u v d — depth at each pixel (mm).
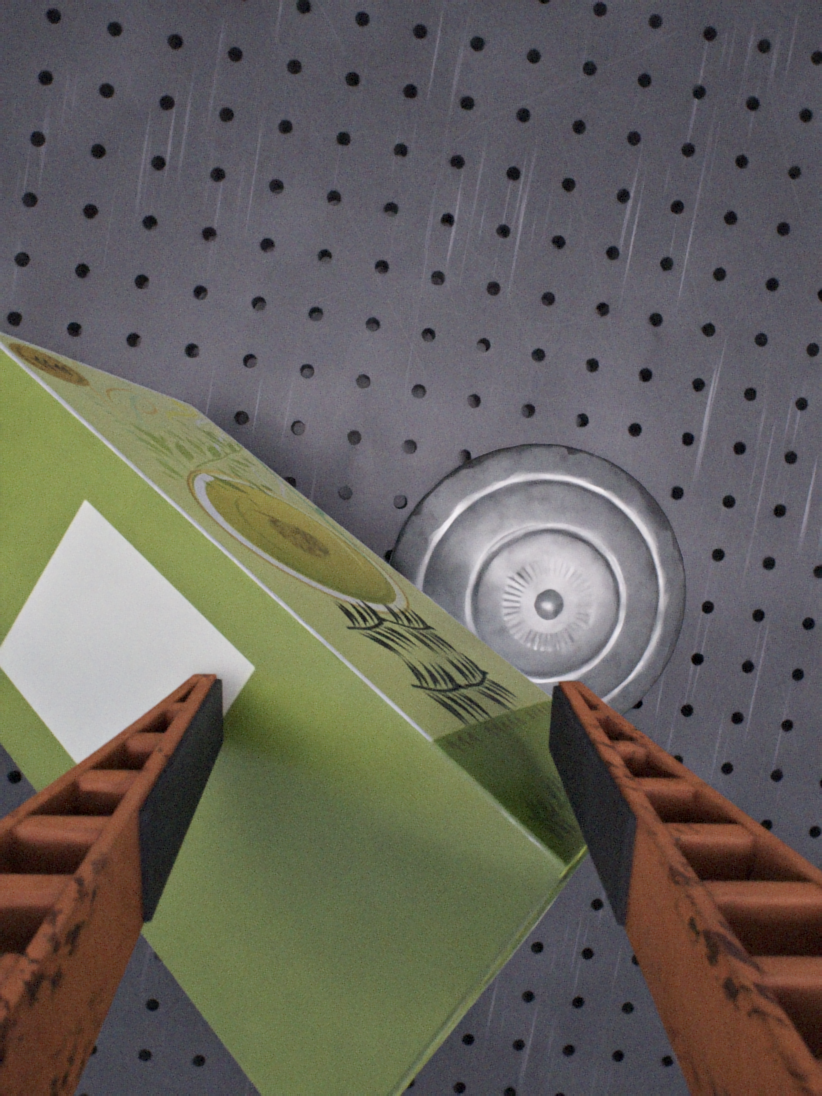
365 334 333
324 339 332
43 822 85
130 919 87
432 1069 365
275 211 326
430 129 328
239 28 319
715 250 341
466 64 327
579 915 363
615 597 331
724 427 348
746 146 338
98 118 318
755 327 345
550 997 366
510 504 330
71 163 319
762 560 354
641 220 337
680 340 343
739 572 354
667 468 348
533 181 333
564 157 333
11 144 317
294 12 320
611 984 367
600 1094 372
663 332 342
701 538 351
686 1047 75
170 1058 355
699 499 350
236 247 327
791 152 339
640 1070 372
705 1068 71
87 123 318
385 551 342
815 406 350
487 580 326
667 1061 376
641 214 337
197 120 321
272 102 323
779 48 335
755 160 338
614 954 366
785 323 346
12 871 85
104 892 78
